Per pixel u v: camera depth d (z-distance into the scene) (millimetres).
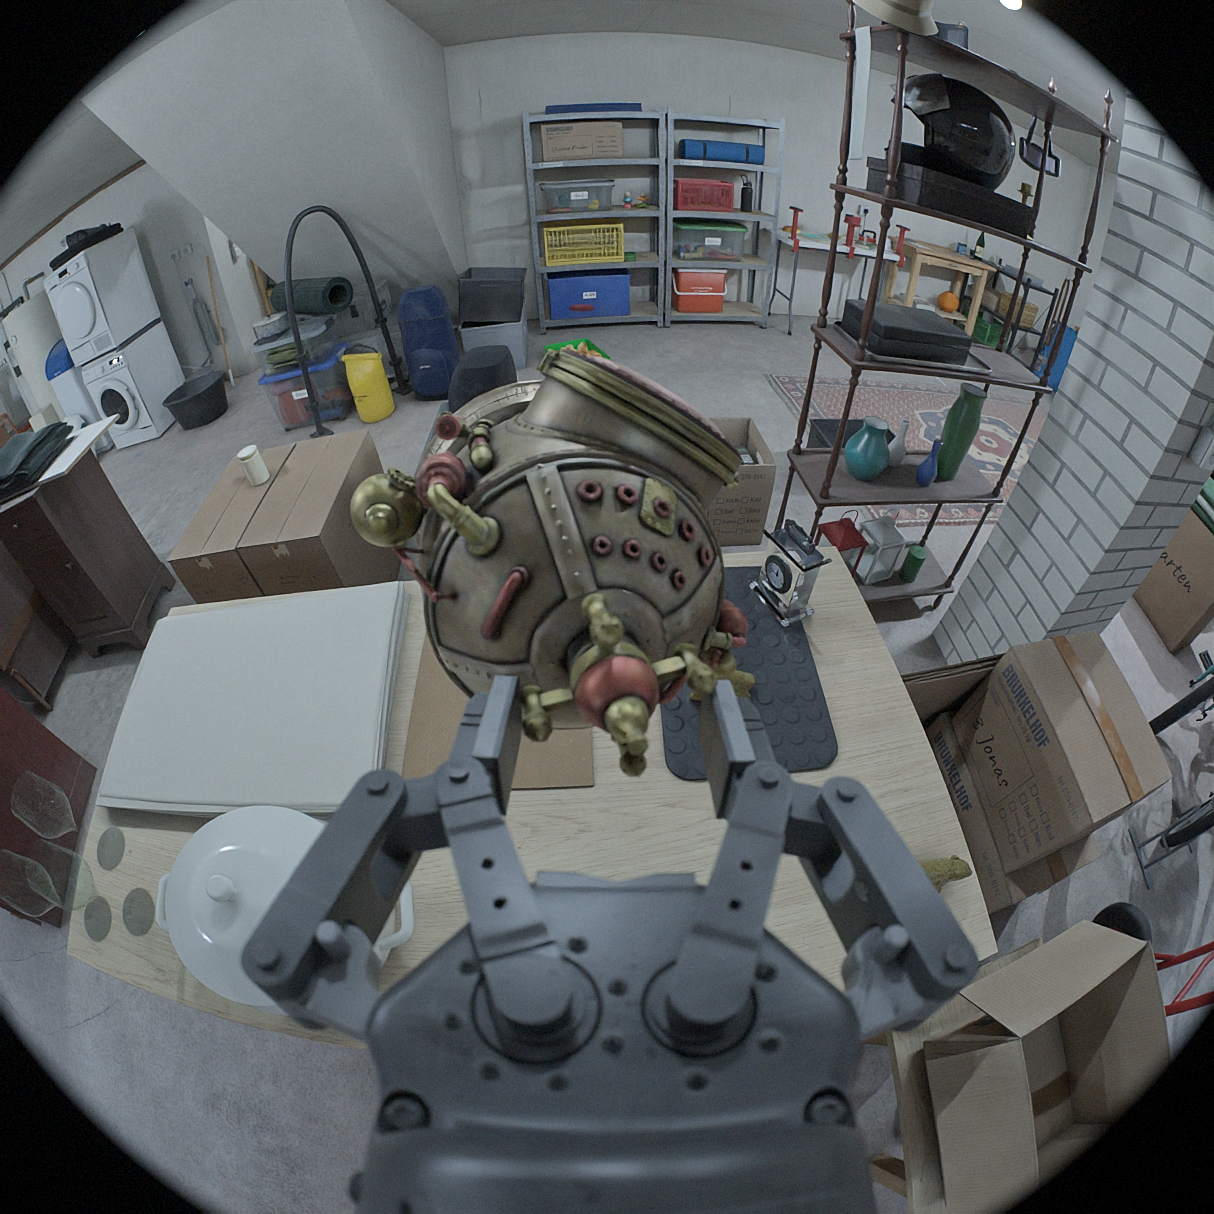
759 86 2475
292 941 71
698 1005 62
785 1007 67
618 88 2509
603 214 2942
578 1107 53
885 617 1737
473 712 143
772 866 88
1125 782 628
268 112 1257
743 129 2753
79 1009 724
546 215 2915
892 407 2796
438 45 1994
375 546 1726
